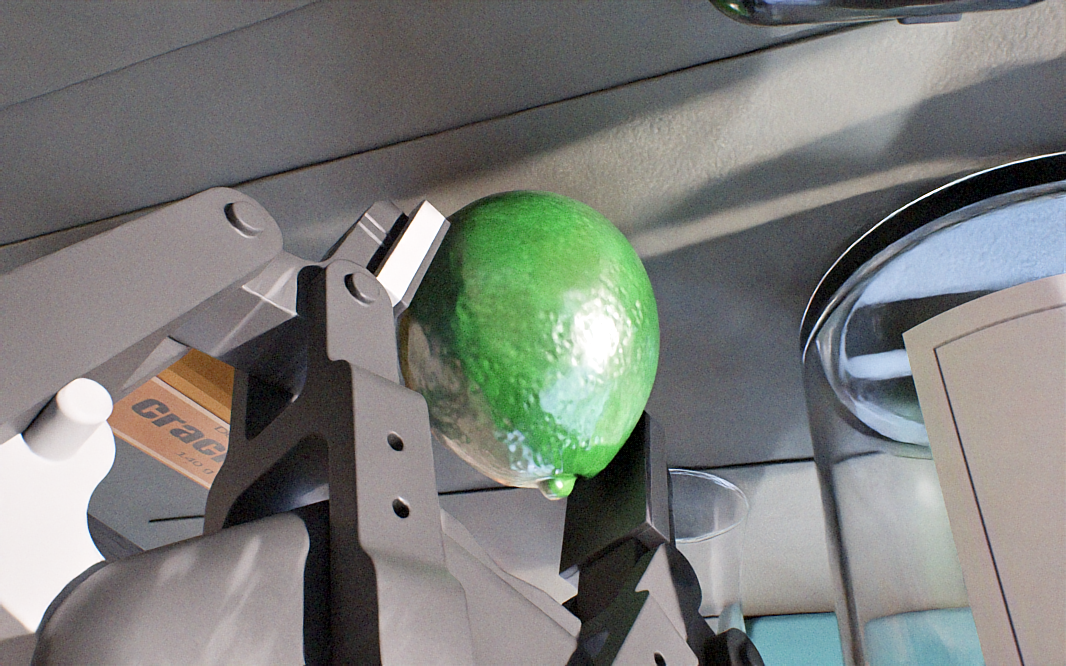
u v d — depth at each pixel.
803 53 0.147
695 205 0.176
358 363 0.107
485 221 0.152
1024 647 0.108
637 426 0.170
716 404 0.231
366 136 0.173
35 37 0.160
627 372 0.149
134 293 0.086
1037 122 0.152
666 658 0.111
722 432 0.244
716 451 0.253
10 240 0.210
